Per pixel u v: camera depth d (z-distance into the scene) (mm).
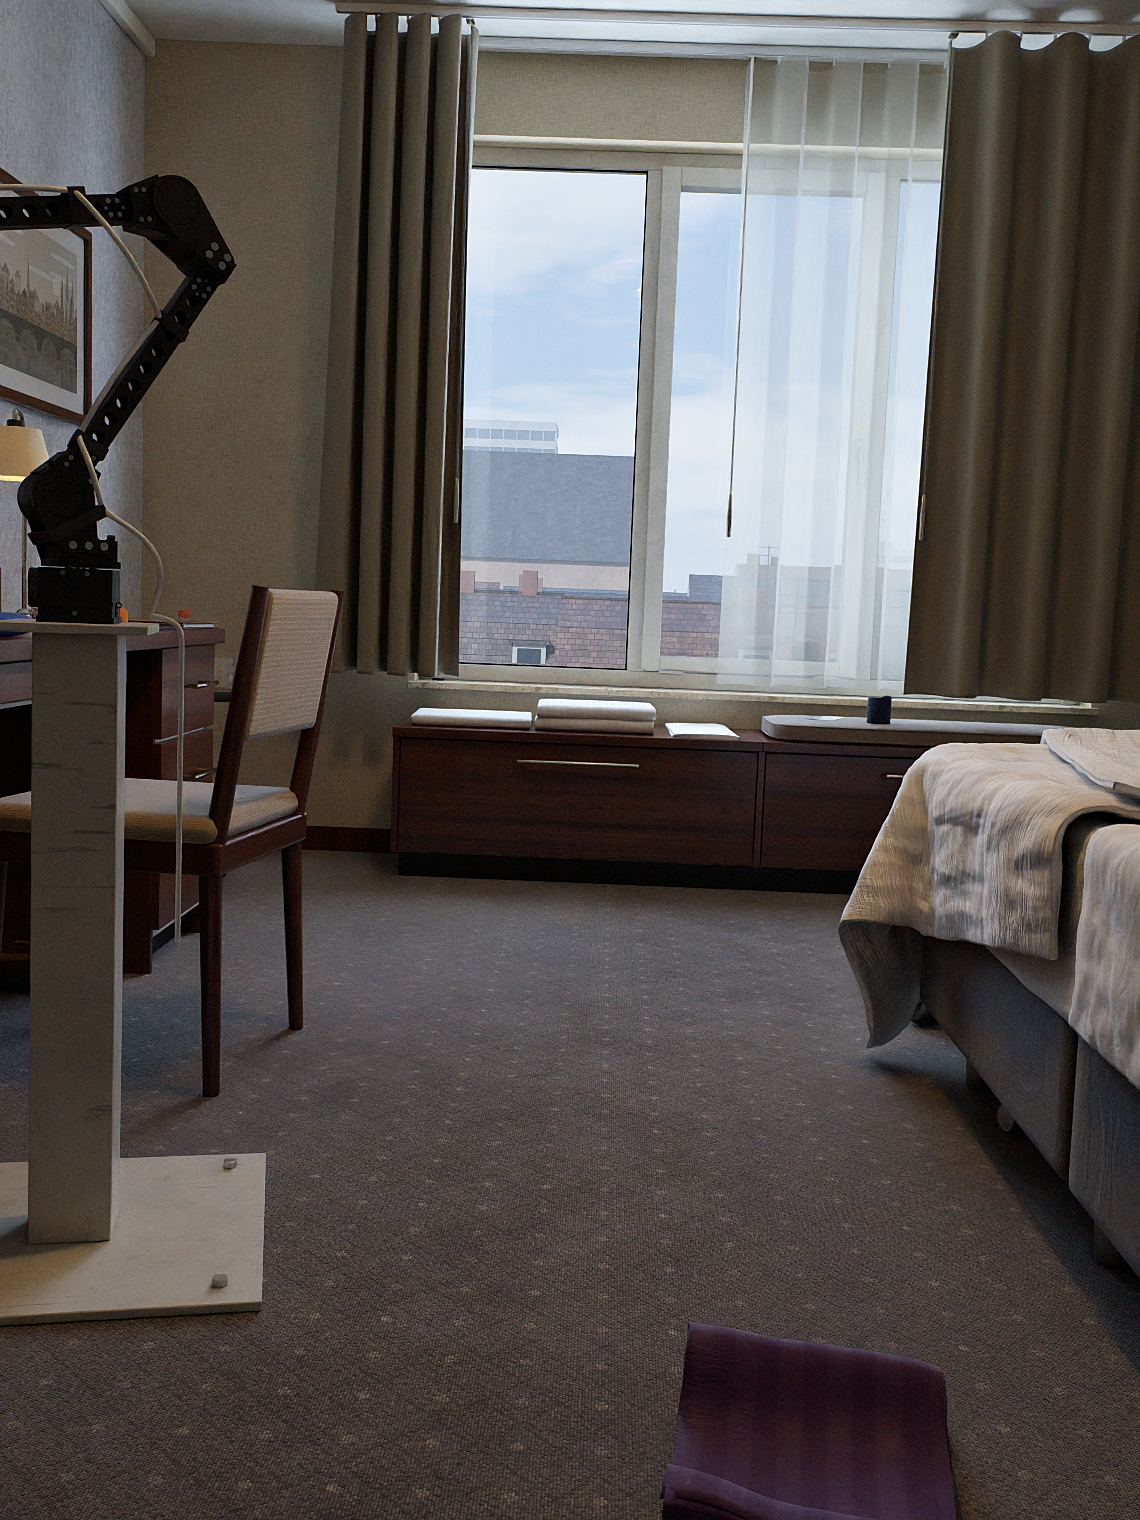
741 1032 3013
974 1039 2370
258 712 2514
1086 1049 1832
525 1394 1607
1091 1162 1800
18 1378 1605
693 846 4487
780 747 4437
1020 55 4416
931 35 4466
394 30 4322
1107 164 4425
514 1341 1720
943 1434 1508
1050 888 1922
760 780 4464
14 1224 1956
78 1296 1765
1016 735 4438
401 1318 1765
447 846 4504
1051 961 1995
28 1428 1511
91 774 1852
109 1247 1898
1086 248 4490
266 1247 1942
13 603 3871
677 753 4461
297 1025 2909
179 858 1928
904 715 4893
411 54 4358
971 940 2303
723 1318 1796
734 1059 2830
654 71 4719
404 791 4491
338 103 4751
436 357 4419
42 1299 1755
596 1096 2585
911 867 2689
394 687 4923
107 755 1854
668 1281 1888
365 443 4480
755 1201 2154
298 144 4766
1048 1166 2343
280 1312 1769
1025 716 4884
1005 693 4570
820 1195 2186
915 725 4539
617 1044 2897
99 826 1861
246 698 2452
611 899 4329
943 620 4551
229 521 4884
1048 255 4370
